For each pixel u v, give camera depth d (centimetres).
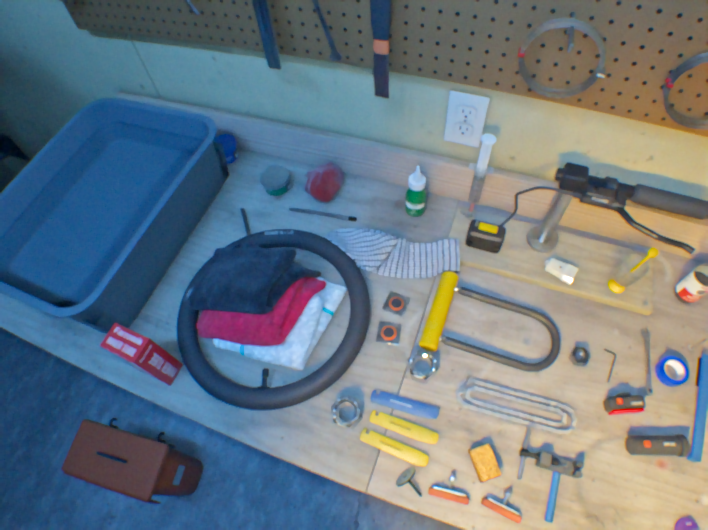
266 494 142.9
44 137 141.1
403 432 67.1
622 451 64.0
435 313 75.1
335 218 91.3
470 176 85.2
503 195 86.3
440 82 72.1
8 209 81.9
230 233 90.8
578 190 67.7
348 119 86.7
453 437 67.0
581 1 51.5
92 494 144.0
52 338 79.6
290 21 69.1
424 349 74.2
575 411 67.9
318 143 92.8
